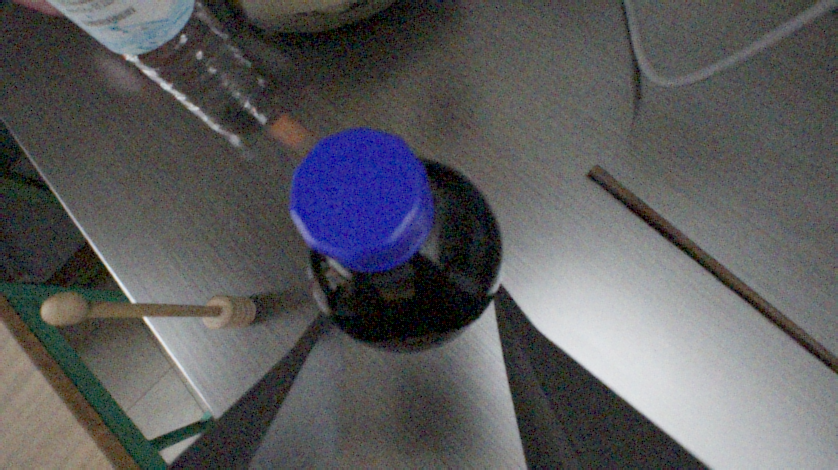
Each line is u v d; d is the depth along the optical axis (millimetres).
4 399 284
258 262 232
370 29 270
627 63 236
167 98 278
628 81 233
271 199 243
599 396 70
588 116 230
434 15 266
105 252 249
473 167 231
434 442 192
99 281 1170
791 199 201
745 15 234
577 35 246
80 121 283
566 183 220
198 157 260
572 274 206
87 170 270
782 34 140
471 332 204
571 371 77
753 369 182
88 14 149
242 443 71
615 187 209
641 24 242
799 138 209
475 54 253
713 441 177
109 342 1109
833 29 224
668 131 221
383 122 248
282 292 225
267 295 226
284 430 80
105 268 1180
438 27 263
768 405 178
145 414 1037
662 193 211
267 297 225
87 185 266
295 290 224
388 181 54
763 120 215
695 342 189
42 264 999
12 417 280
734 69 226
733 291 193
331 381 110
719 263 192
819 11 128
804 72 219
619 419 65
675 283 197
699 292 195
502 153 231
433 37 261
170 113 274
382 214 53
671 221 206
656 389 185
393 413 198
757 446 174
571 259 208
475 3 264
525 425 95
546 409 74
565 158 224
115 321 1125
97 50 301
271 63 274
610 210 212
